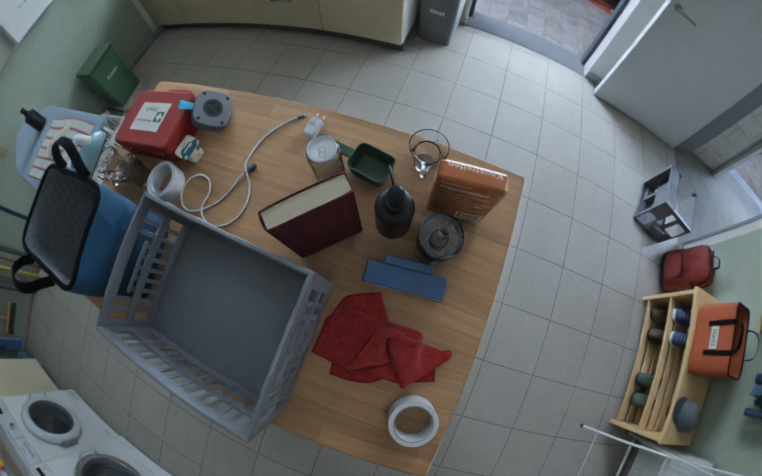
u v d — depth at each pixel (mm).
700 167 1710
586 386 1408
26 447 559
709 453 709
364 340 619
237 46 1836
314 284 485
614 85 1580
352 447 588
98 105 1677
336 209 493
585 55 1759
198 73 1792
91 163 691
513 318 1485
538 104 1737
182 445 1324
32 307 1434
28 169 713
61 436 841
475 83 1755
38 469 519
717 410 798
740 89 822
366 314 622
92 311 1456
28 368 1098
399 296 651
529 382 1421
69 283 383
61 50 1031
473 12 1860
